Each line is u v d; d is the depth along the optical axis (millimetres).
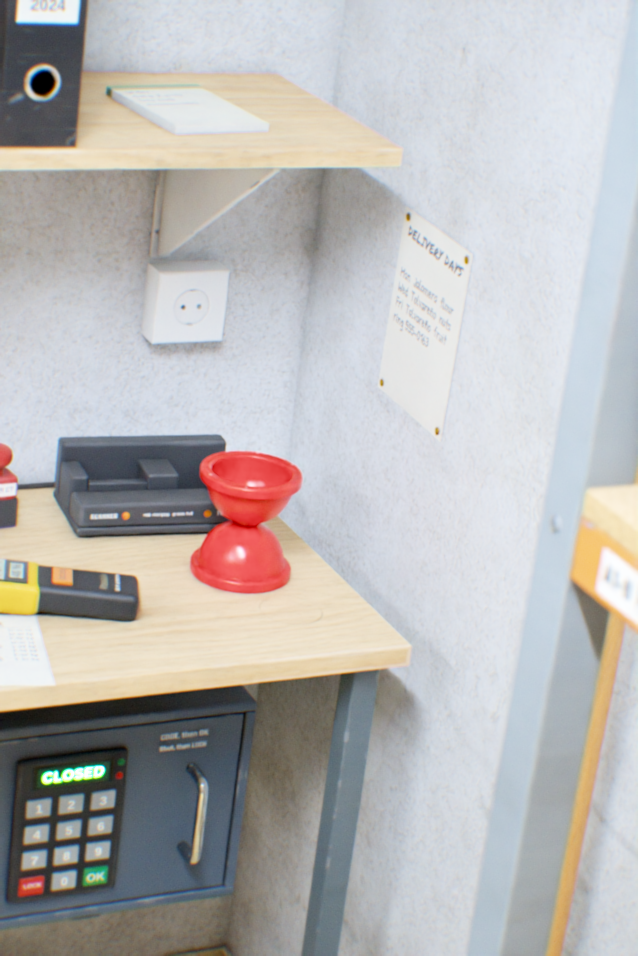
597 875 2279
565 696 1360
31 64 2187
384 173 2571
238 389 2769
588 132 2209
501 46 2337
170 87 2464
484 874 1428
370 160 2372
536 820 1389
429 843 2579
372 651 2416
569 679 1356
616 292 1262
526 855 1397
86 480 2593
